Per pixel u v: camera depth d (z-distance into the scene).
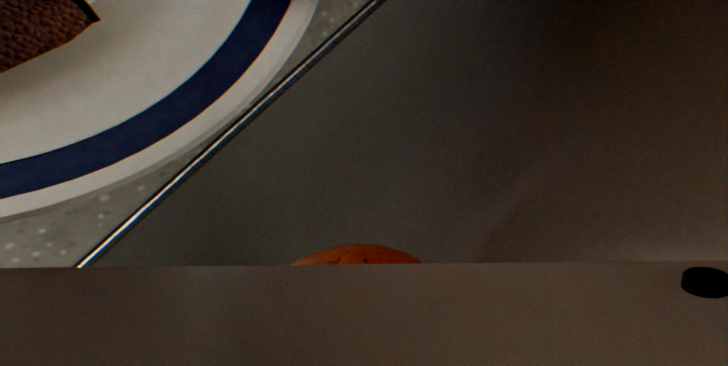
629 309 0.084
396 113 0.245
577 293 0.087
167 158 0.170
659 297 0.089
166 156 0.170
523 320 0.078
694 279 0.091
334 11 0.198
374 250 0.125
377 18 0.273
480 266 0.091
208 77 0.168
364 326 0.073
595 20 0.235
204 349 0.065
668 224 0.190
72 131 0.158
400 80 0.252
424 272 0.087
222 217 0.248
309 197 0.239
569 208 0.203
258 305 0.074
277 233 0.236
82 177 0.162
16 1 0.138
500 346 0.072
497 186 0.215
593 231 0.197
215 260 0.239
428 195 0.223
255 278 0.080
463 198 0.217
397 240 0.218
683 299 0.089
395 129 0.241
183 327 0.068
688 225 0.188
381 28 0.269
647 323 0.081
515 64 0.237
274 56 0.174
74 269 0.077
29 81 0.153
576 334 0.077
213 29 0.165
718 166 0.194
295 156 0.251
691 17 0.222
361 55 0.266
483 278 0.088
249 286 0.078
